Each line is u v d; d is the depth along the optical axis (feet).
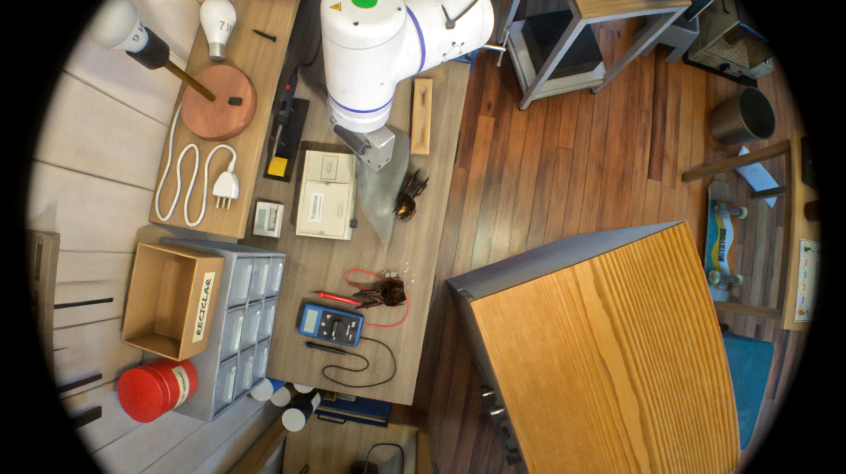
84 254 1.365
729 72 5.353
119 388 1.496
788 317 3.039
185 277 1.820
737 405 4.389
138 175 1.627
